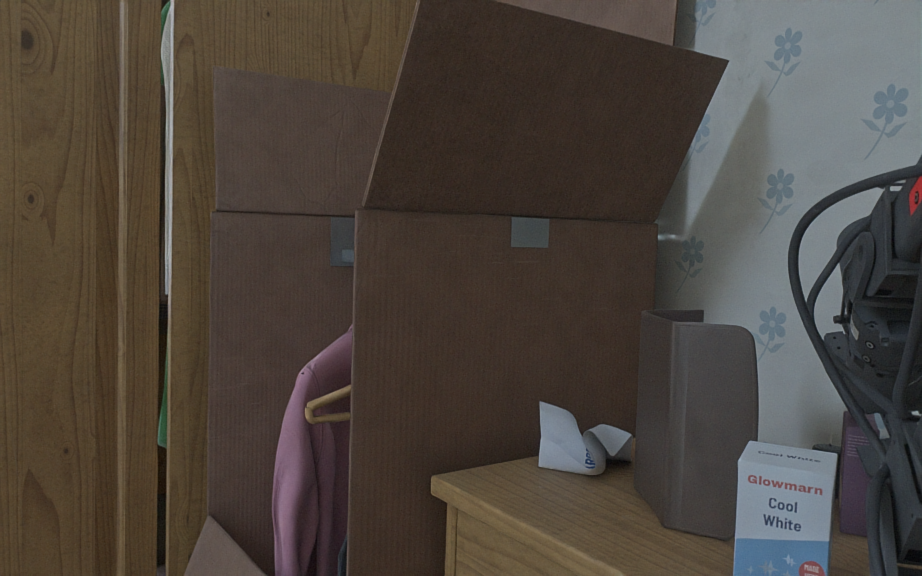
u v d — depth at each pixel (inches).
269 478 50.99
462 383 35.04
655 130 37.83
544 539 26.54
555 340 38.12
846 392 19.25
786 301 38.39
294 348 51.37
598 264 39.51
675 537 26.61
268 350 50.33
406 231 32.73
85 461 48.50
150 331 50.58
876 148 34.65
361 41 56.77
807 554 20.21
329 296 52.58
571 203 37.64
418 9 27.89
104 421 49.22
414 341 33.36
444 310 34.15
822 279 22.12
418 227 33.06
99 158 47.88
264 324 50.04
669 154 39.37
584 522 27.74
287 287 50.79
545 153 34.98
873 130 34.76
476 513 29.85
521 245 36.38
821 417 36.93
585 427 39.80
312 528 42.35
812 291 22.22
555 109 33.83
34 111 45.29
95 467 48.93
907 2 33.49
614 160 37.52
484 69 30.74
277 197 50.05
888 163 34.22
